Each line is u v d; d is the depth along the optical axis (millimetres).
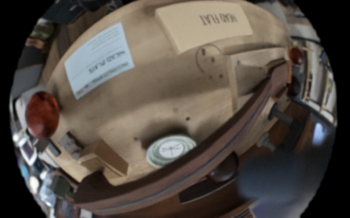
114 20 68
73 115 109
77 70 82
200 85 137
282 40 105
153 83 123
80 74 87
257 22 86
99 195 55
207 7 65
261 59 114
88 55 80
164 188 72
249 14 78
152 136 161
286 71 124
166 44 102
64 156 139
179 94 137
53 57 365
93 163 113
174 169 69
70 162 153
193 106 151
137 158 180
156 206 234
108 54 89
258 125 203
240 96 140
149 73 116
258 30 97
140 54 102
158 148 163
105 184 80
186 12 68
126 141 155
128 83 115
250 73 124
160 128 156
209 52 116
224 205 166
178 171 69
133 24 79
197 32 83
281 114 161
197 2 60
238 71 119
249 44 114
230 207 150
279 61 121
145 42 96
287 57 141
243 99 145
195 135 180
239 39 109
